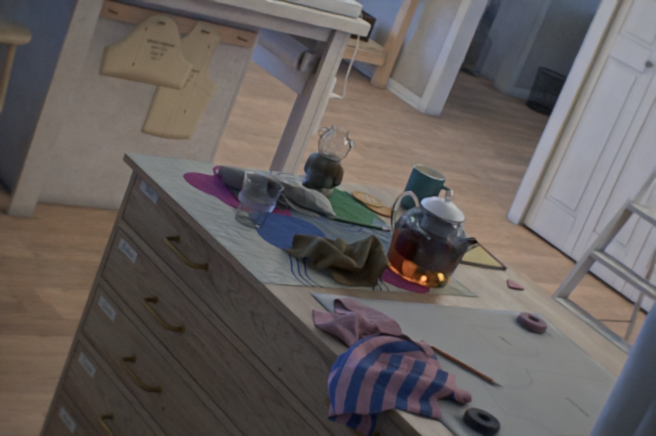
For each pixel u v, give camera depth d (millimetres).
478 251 3019
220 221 2591
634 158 6437
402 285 2649
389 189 3234
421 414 2133
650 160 6369
